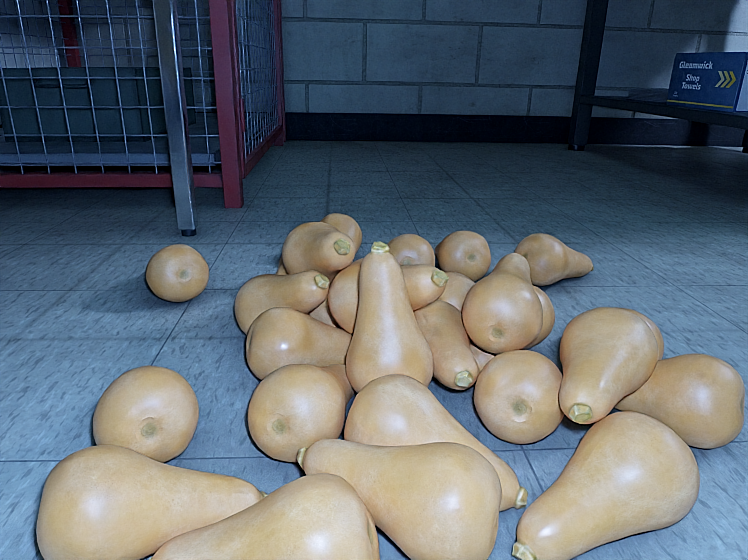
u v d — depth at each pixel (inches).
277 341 16.76
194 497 11.44
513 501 12.67
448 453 11.04
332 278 19.62
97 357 19.51
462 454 11.07
